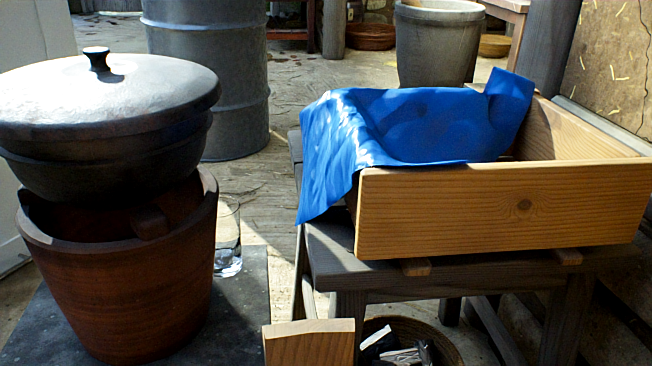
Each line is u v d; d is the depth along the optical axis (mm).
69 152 513
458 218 486
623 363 663
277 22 3576
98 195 550
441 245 500
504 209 489
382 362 876
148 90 550
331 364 400
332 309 588
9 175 1188
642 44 639
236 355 726
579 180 486
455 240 499
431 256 552
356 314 578
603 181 491
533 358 870
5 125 484
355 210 552
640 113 647
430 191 466
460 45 1923
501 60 3469
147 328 661
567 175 480
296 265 976
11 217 1216
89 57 581
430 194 468
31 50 1170
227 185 1702
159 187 587
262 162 1875
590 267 570
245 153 1909
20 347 730
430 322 1138
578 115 749
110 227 799
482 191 475
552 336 662
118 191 554
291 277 1268
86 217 764
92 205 566
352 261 539
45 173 529
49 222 689
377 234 481
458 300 1089
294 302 1022
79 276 589
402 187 460
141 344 677
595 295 724
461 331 1115
